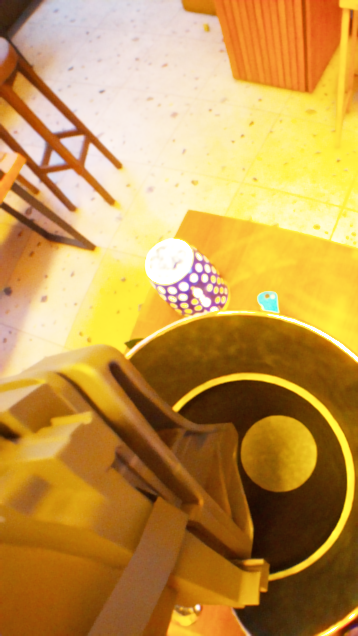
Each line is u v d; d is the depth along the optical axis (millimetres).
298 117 1216
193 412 208
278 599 154
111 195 1150
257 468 329
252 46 1060
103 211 1141
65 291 1100
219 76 1236
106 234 1130
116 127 1190
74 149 1173
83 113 1197
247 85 1232
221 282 314
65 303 1095
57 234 1125
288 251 356
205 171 1171
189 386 180
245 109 1214
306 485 313
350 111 1228
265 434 332
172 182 1162
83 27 1266
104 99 1209
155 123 1196
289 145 1196
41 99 1204
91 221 1135
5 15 1203
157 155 1176
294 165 1185
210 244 354
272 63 1120
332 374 153
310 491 288
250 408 277
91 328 1087
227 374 186
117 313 1096
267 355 165
